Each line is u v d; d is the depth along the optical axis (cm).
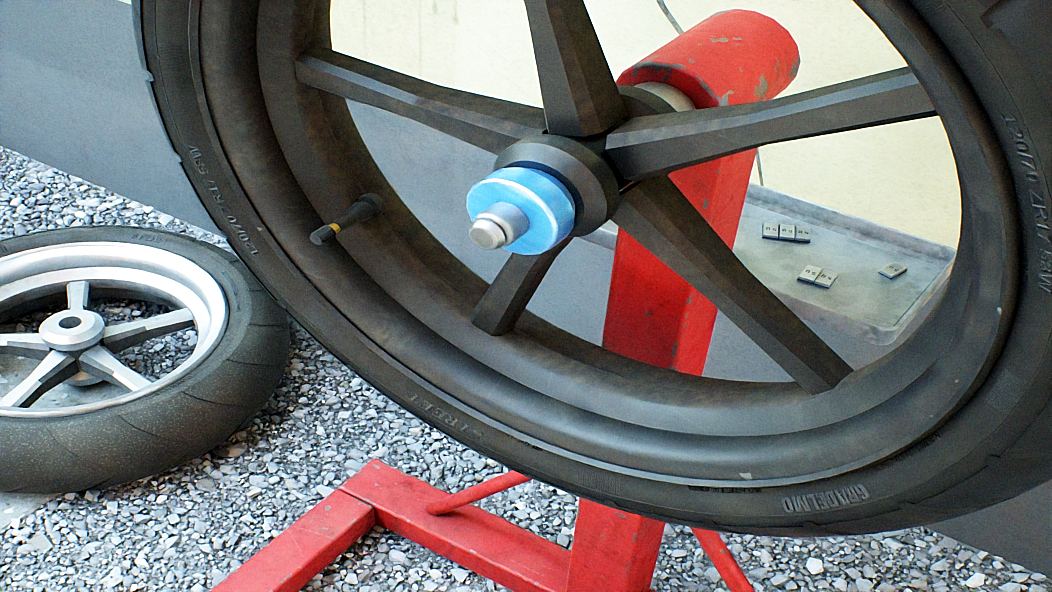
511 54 124.1
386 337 82.3
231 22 70.7
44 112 179.3
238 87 74.7
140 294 160.0
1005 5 44.9
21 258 153.7
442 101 71.0
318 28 77.8
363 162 84.6
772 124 59.1
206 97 75.3
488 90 129.1
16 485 130.6
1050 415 55.5
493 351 82.4
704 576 130.4
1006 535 130.6
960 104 48.5
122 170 178.2
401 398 83.8
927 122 104.2
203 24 71.0
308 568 124.9
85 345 143.2
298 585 124.9
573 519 136.1
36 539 130.6
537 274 76.6
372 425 146.6
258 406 141.7
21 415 131.3
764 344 69.1
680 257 67.8
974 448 59.0
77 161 183.3
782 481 69.1
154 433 131.6
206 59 73.0
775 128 59.2
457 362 82.2
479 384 81.3
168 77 74.6
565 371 80.8
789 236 96.8
